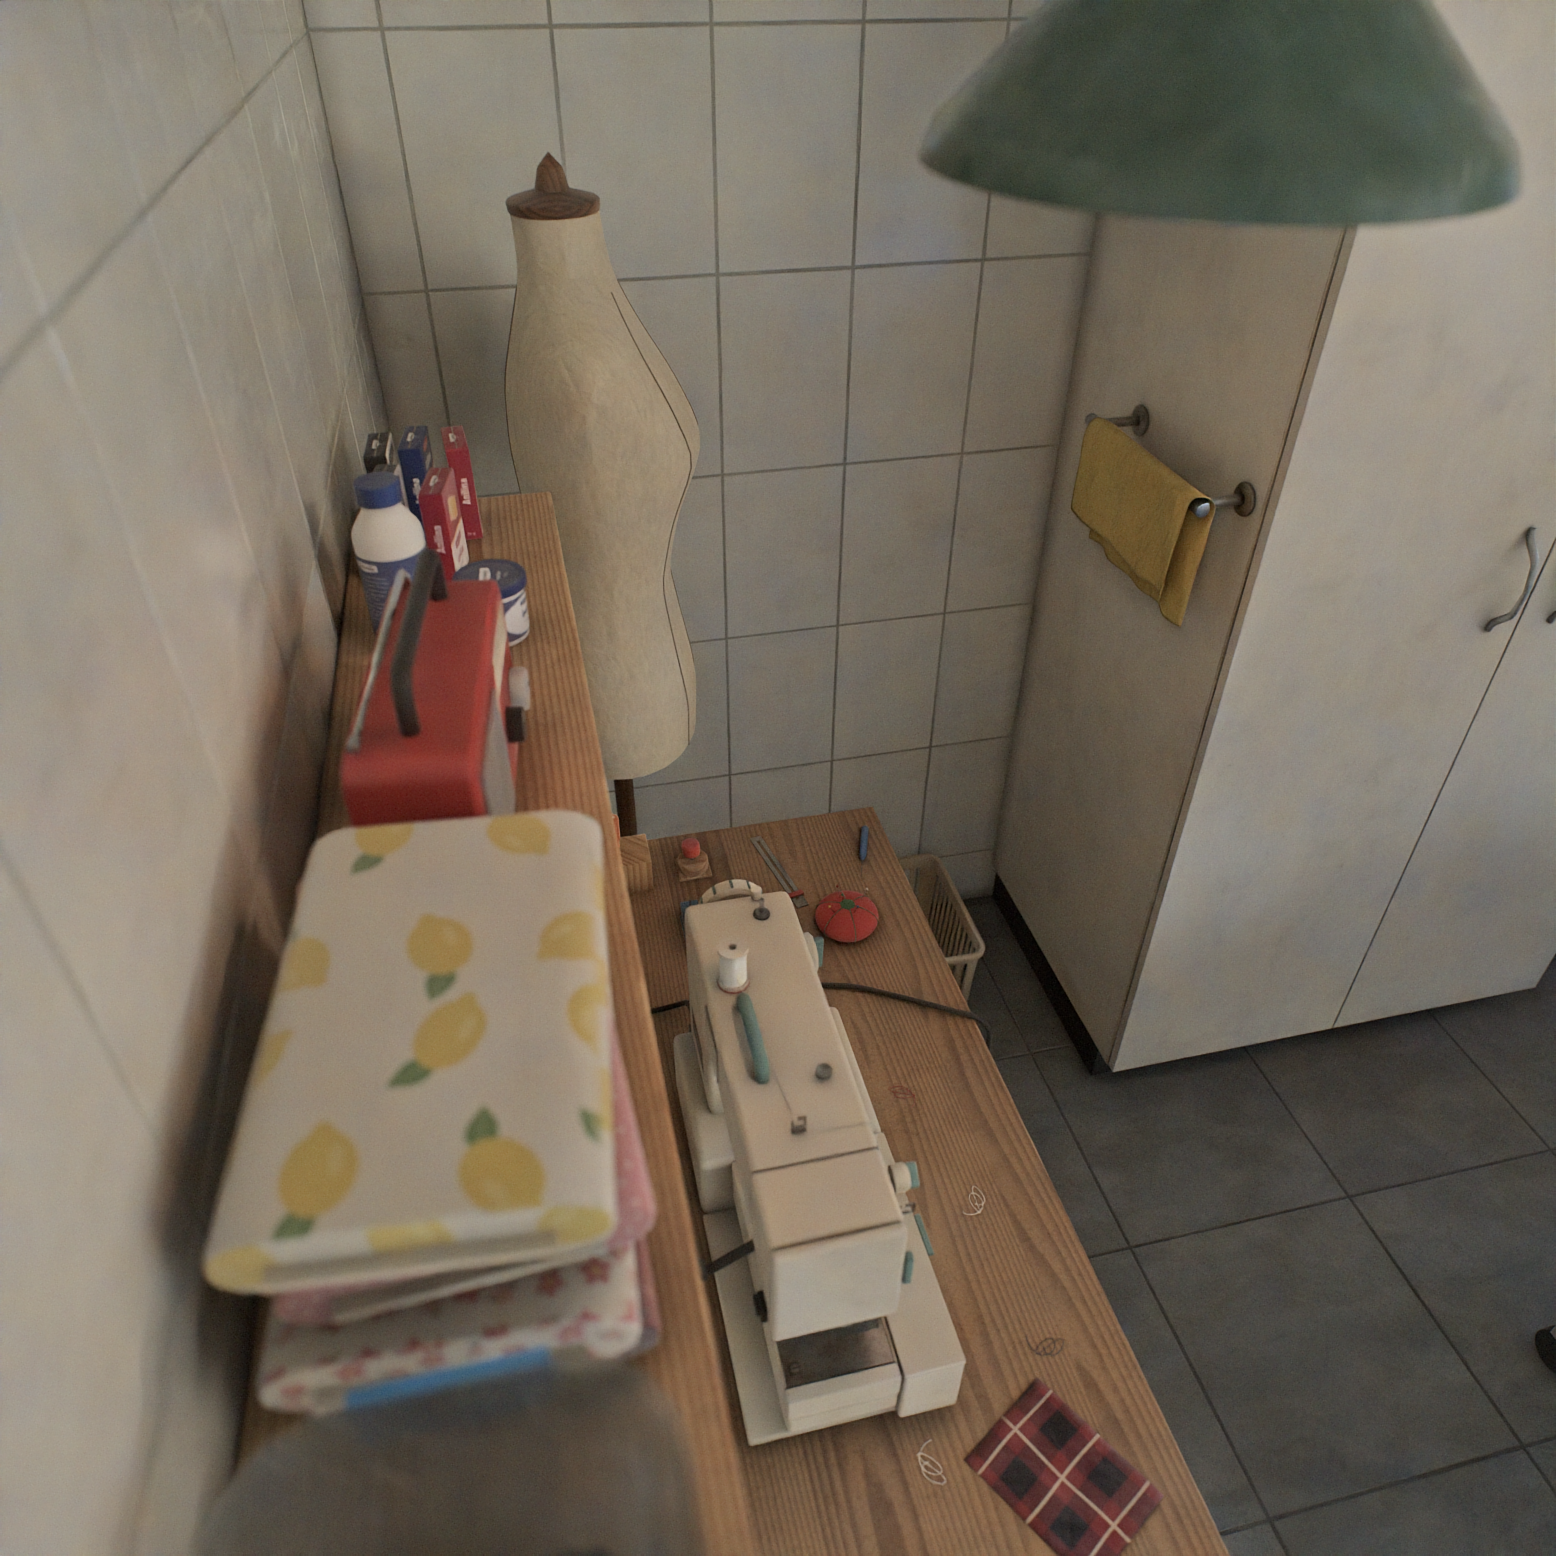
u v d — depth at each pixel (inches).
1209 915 73.23
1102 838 77.95
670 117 59.67
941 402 72.64
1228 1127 82.65
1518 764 71.32
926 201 65.14
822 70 60.00
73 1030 15.29
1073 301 70.68
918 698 86.49
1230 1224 76.69
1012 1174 46.23
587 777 33.41
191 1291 18.13
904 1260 33.12
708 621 78.27
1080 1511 36.59
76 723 16.78
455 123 57.64
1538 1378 68.79
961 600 82.05
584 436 51.46
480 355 64.54
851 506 75.57
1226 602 60.27
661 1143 23.68
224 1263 16.33
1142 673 69.74
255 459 30.73
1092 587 74.47
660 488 54.70
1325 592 59.23
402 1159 17.25
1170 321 61.77
